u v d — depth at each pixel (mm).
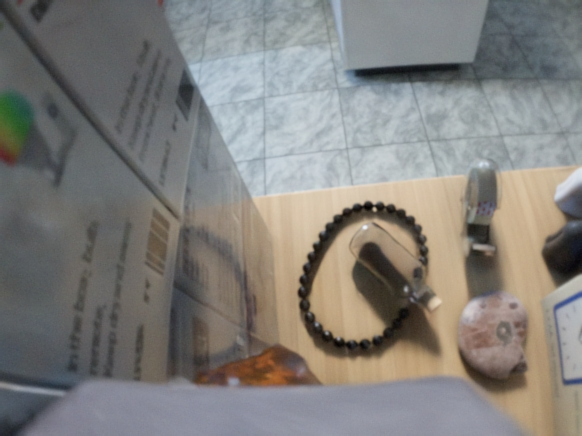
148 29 116
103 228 92
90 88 86
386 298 366
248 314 260
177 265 152
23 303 62
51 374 66
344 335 357
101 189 92
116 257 98
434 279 366
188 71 153
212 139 229
